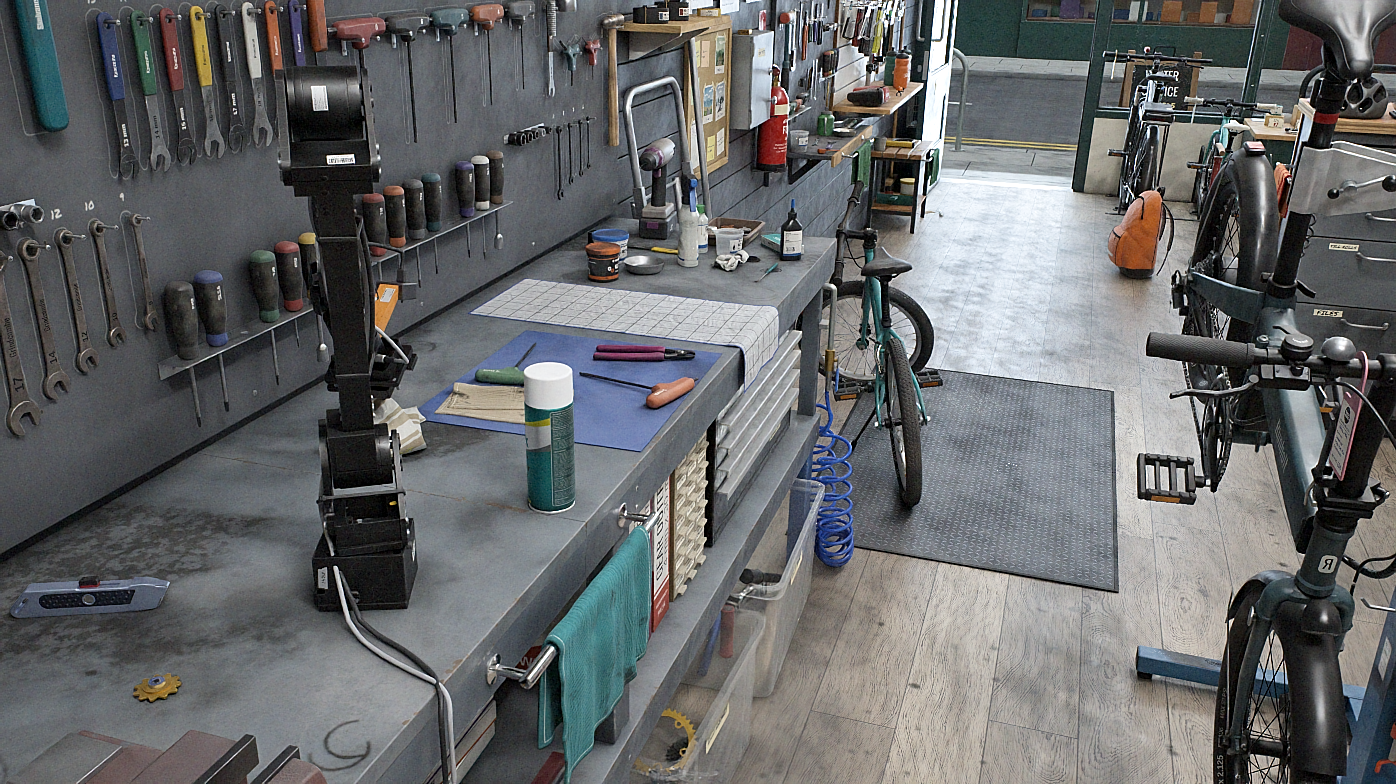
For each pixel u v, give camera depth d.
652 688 1.914
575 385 1.893
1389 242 3.813
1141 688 2.685
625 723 1.816
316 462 1.611
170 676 1.143
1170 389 4.465
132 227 1.447
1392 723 2.102
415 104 2.022
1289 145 6.812
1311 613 1.642
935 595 3.044
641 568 1.523
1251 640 1.773
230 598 1.284
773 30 4.263
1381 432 1.515
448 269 2.207
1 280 1.272
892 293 4.058
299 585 1.311
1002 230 6.828
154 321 1.503
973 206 7.420
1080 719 2.574
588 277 2.470
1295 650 1.669
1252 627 1.775
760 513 2.495
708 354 2.042
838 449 3.884
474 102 2.217
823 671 2.723
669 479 2.034
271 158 1.679
